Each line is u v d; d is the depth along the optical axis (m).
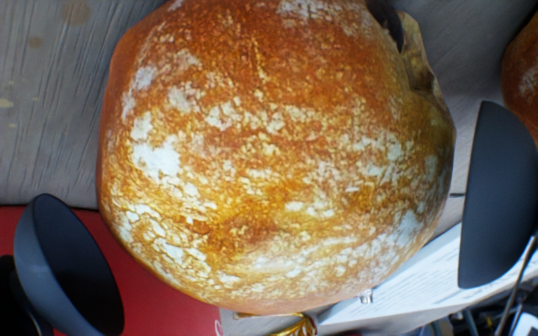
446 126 0.112
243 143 0.086
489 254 0.085
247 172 0.087
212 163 0.087
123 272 0.173
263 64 0.085
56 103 0.126
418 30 0.120
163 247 0.104
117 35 0.111
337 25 0.090
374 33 0.095
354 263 0.103
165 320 0.178
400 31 0.105
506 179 0.082
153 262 0.111
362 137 0.089
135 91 0.092
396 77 0.097
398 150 0.095
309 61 0.086
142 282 0.177
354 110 0.088
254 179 0.087
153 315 0.174
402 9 0.123
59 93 0.123
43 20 0.102
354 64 0.089
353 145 0.088
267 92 0.085
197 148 0.088
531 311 0.071
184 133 0.088
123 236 0.109
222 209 0.091
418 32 0.120
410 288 0.392
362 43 0.092
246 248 0.092
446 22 0.131
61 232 0.128
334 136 0.087
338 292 0.108
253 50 0.085
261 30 0.086
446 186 0.115
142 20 0.101
